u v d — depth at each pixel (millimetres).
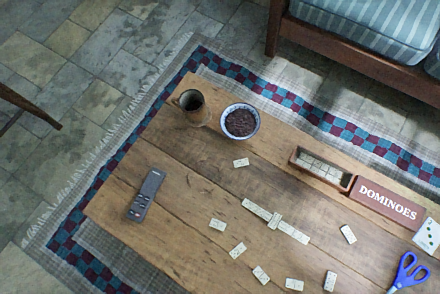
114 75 1414
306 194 730
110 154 1275
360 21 937
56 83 1418
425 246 673
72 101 1380
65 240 1166
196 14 1507
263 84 1343
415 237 681
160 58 1431
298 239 689
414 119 1253
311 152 728
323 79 1341
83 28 1520
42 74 1440
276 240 699
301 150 751
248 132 762
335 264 674
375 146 1219
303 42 1161
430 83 978
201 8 1518
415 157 1194
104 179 1239
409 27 907
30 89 1415
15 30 1544
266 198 732
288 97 1314
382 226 695
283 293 661
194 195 746
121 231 726
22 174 1274
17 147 1318
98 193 761
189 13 1512
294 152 730
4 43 1518
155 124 817
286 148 772
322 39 1084
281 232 704
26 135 1335
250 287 668
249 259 688
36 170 1277
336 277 665
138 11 1536
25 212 1218
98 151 1285
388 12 928
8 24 1558
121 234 724
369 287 655
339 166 712
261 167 759
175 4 1537
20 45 1507
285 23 1121
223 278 678
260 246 696
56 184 1250
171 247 707
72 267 1128
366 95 1305
